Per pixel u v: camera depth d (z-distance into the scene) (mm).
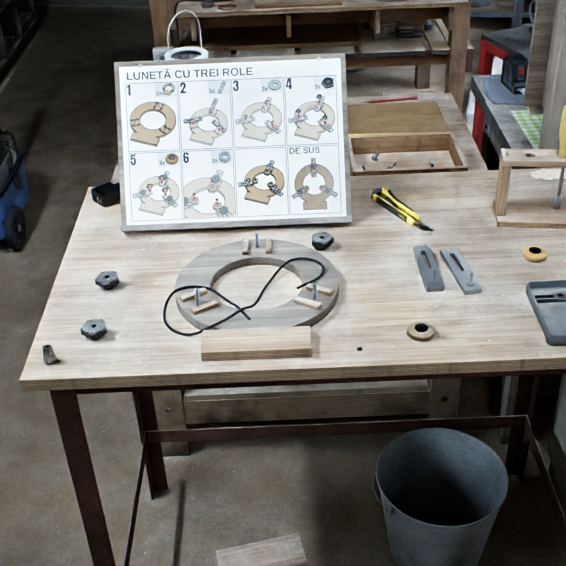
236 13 3281
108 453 2394
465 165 1923
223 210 1626
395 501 2097
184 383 1300
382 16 3499
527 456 2332
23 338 2846
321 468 2321
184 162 1622
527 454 2339
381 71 4767
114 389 1349
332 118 1620
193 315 1379
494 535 2118
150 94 1617
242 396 2263
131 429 2471
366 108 2301
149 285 1487
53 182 3779
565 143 1536
